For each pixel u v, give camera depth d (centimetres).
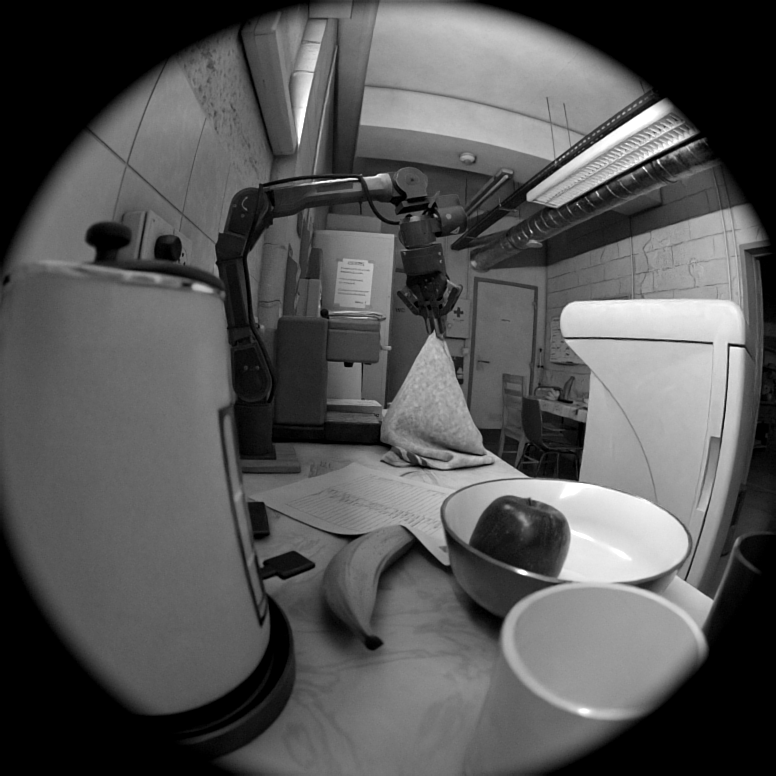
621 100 169.7
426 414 69.5
